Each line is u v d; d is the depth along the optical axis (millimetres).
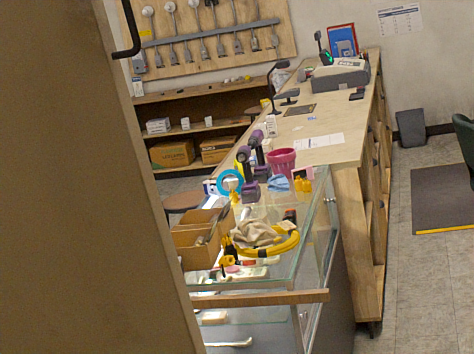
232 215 2684
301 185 2972
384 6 6568
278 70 6702
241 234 2484
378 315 3284
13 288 970
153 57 7345
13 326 994
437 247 4150
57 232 915
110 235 891
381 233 3945
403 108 6617
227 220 2620
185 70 7248
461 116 4013
